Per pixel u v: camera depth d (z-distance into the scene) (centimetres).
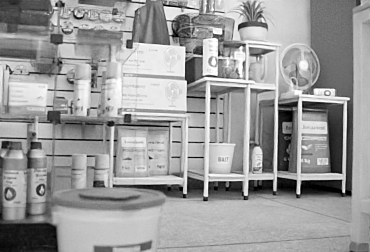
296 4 324.5
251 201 237.9
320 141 269.2
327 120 274.6
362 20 101.6
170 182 244.7
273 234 151.7
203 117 299.1
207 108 237.1
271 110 316.7
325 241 140.7
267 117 315.7
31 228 105.5
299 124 254.4
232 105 307.7
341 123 281.9
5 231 103.7
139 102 240.1
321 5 306.0
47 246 106.6
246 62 263.3
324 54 302.3
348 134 274.4
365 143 101.7
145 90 241.3
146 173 248.3
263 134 314.6
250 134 311.5
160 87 243.9
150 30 273.3
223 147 245.1
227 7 305.1
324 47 302.3
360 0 263.7
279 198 252.5
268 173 274.6
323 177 259.2
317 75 294.8
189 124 296.1
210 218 182.5
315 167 266.6
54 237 107.1
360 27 102.2
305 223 173.2
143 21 272.6
